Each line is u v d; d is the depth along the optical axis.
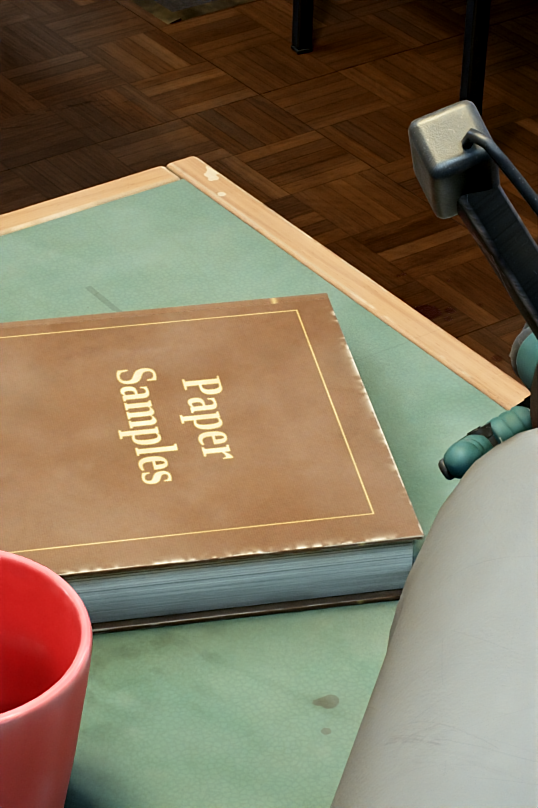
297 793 0.947
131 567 1.013
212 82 3.212
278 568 1.034
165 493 1.058
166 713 0.987
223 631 1.031
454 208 0.603
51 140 3.068
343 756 0.965
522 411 0.744
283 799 0.944
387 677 0.310
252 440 1.093
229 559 1.021
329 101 3.166
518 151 3.050
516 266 0.607
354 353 1.219
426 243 2.851
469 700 0.291
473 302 2.738
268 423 1.104
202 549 1.024
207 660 1.015
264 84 3.207
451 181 0.590
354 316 1.249
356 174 2.996
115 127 3.100
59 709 0.856
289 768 0.959
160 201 1.352
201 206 1.348
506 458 0.335
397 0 3.439
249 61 3.267
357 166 3.013
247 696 0.996
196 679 1.005
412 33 3.345
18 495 1.056
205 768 0.959
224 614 1.037
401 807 0.279
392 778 0.285
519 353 0.704
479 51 2.846
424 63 3.265
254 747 0.969
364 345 1.226
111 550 1.023
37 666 0.926
